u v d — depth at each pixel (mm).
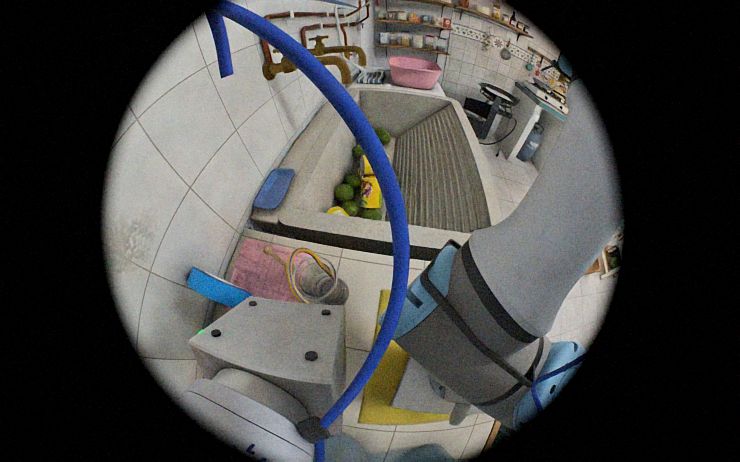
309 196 448
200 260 246
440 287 99
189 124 176
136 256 114
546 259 55
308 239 419
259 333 79
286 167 462
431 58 1447
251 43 216
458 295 87
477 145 492
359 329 264
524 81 1119
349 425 172
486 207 378
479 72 1383
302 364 62
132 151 90
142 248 126
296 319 101
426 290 94
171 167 166
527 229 68
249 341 70
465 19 879
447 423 156
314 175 457
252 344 68
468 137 513
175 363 137
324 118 589
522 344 57
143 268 125
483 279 76
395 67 706
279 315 103
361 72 1010
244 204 362
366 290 297
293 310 113
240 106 274
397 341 112
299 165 461
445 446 124
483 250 84
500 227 88
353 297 292
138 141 95
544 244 57
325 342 80
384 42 1287
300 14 269
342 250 336
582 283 891
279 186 425
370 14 982
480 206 398
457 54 1294
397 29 1223
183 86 133
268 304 116
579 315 741
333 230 358
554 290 51
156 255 151
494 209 367
